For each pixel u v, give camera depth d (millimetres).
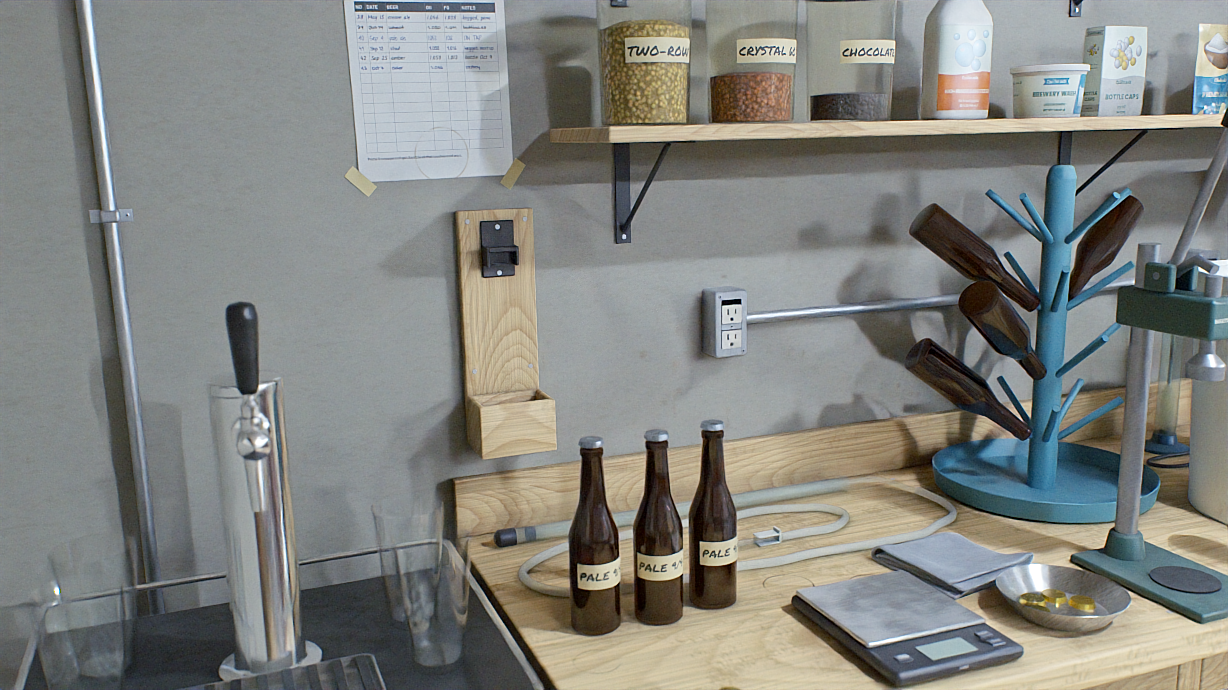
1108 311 1977
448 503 1567
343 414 1485
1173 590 1319
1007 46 1784
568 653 1211
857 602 1266
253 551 1133
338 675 1127
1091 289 1626
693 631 1258
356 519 1520
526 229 1512
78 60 1288
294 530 1171
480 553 1505
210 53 1339
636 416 1655
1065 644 1211
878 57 1465
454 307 1515
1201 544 1491
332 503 1502
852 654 1196
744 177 1648
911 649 1164
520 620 1295
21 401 1333
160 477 1411
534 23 1482
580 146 1540
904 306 1778
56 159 1298
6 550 1359
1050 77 1600
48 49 1274
